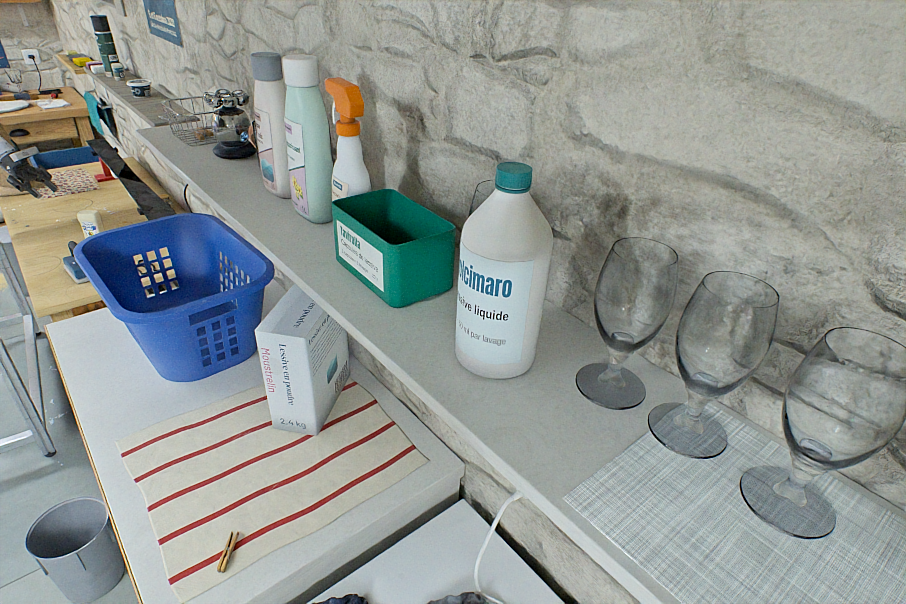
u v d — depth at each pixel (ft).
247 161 4.095
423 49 2.755
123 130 9.647
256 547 3.186
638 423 1.954
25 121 10.515
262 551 3.166
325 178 3.093
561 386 2.104
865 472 1.746
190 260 5.247
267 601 3.042
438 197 3.052
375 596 3.143
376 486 3.578
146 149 8.655
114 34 7.866
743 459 1.826
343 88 2.585
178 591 2.954
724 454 1.841
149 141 4.399
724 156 1.775
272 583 3.016
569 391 2.082
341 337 4.133
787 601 1.425
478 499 3.804
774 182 1.684
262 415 4.075
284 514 3.379
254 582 3.016
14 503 6.727
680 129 1.860
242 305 4.217
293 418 3.864
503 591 3.197
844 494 1.721
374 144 3.394
